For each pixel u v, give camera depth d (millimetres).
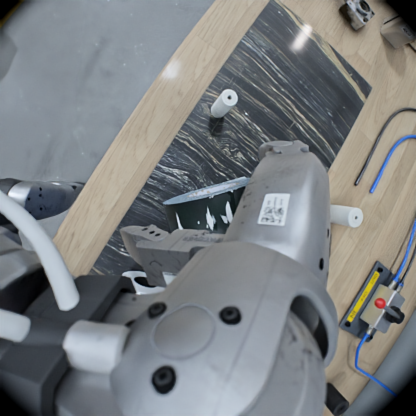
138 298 72
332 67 380
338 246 416
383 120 415
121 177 334
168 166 342
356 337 449
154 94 332
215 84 344
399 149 428
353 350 452
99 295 66
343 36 383
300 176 101
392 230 441
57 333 51
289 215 89
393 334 475
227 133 355
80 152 1138
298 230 84
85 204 327
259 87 358
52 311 61
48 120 1093
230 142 357
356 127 403
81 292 68
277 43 357
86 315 58
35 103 1072
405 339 462
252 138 363
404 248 454
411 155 437
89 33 1089
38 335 50
